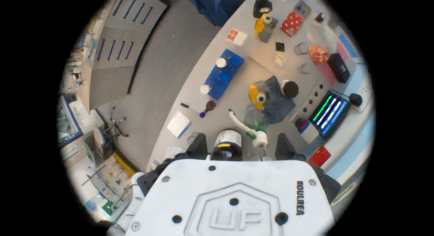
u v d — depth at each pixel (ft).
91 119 6.107
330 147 1.142
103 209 3.674
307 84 1.551
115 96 4.628
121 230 0.614
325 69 1.358
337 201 0.350
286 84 1.405
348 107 0.970
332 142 1.146
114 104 6.415
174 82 5.086
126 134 7.027
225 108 1.973
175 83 5.093
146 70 5.136
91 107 3.264
